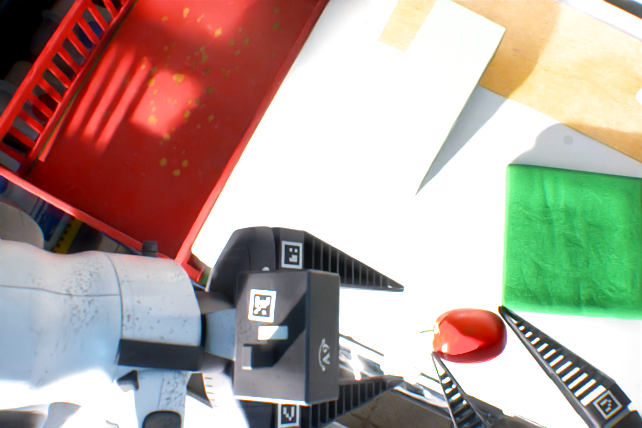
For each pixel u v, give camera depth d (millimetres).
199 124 1044
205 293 372
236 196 738
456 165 737
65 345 280
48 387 281
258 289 305
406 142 700
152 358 304
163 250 990
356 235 720
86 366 288
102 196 1018
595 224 700
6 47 1781
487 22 734
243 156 751
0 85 1327
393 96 714
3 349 256
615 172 727
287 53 1071
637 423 439
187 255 854
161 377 311
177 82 1066
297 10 1093
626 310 666
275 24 1087
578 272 686
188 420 804
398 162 694
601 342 676
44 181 1030
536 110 750
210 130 1040
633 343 673
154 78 1070
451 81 716
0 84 1326
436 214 723
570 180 708
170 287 327
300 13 1092
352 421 1469
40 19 1800
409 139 700
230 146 1031
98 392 298
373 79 770
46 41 1401
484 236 714
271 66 1066
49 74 1387
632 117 744
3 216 368
